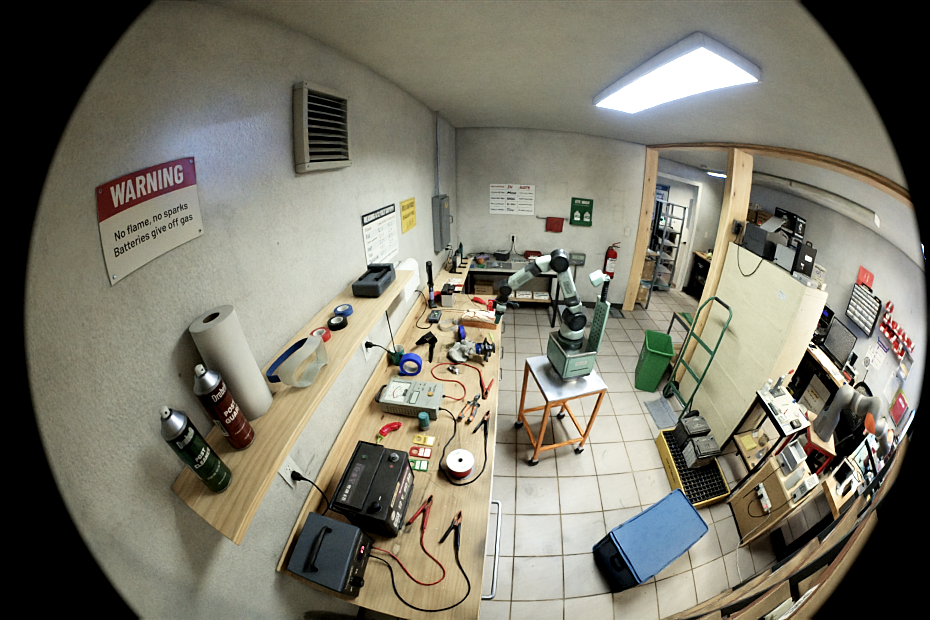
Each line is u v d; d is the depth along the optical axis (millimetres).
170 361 324
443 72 1100
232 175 443
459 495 875
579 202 3329
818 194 974
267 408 492
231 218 474
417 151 1794
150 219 245
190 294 381
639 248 3493
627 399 2404
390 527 672
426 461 997
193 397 378
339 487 709
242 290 543
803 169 860
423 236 2161
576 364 1534
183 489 260
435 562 648
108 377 160
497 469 1866
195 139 298
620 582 951
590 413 2298
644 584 944
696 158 2636
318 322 826
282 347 709
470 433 1129
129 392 208
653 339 2557
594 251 3628
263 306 625
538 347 3201
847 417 713
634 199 3198
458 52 851
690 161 3069
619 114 1647
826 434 713
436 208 2339
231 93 338
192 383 380
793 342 1051
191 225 356
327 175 847
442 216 2385
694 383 2144
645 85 836
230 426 362
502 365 2930
